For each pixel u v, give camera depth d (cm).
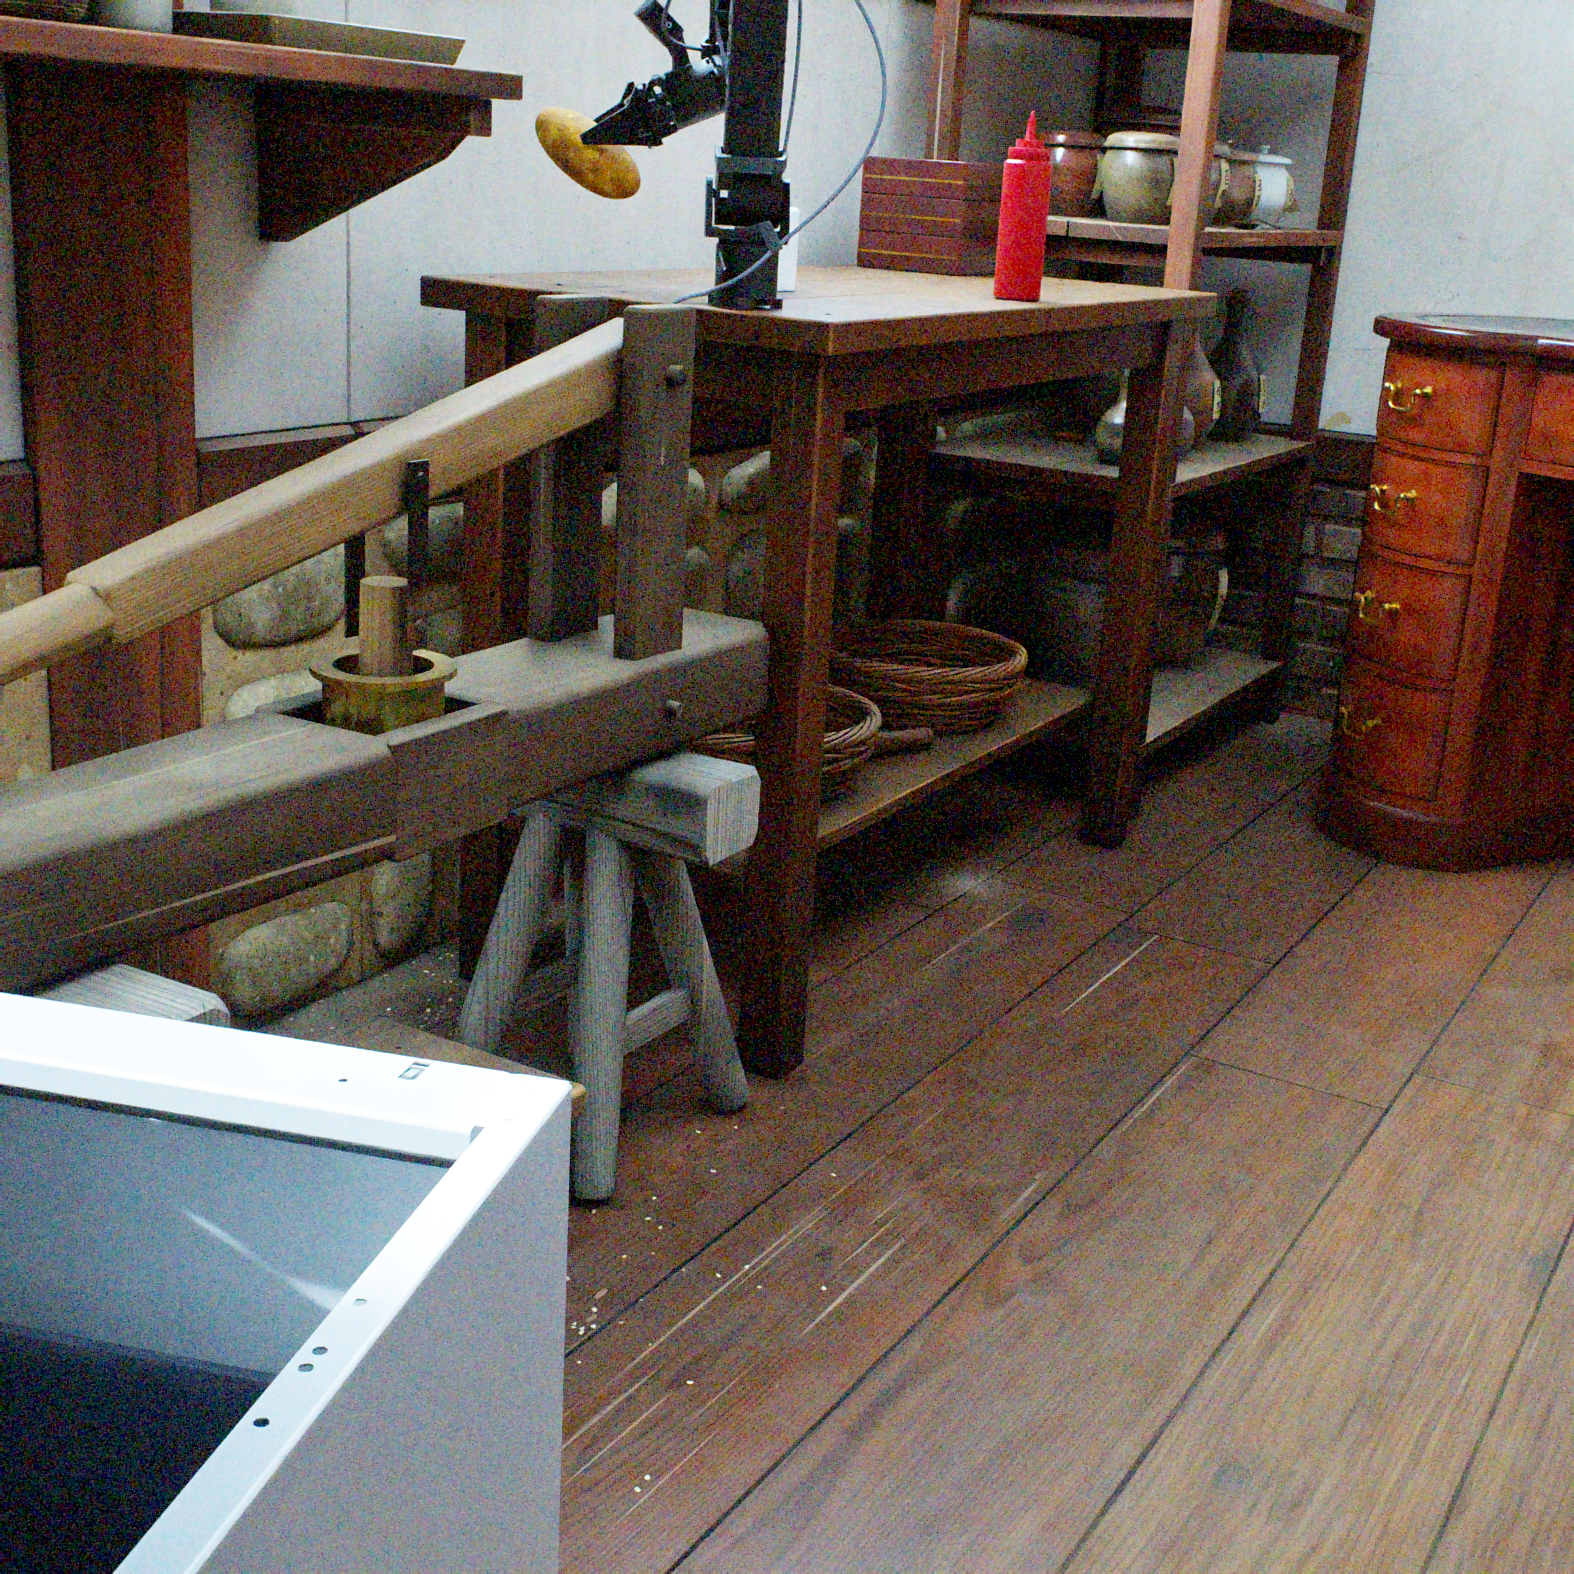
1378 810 293.1
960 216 269.7
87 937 129.1
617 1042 183.9
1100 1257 181.3
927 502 311.9
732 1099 202.5
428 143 182.4
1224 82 353.9
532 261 232.4
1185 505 374.4
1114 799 288.9
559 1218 93.4
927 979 240.4
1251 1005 239.3
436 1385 79.4
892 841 288.3
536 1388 93.1
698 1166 192.6
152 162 178.8
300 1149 95.4
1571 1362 169.9
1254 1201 193.2
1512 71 330.1
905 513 296.1
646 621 178.9
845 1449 151.9
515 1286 88.0
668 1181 189.4
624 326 171.2
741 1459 149.9
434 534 222.0
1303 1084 219.1
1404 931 266.7
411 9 207.2
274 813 141.0
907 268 274.9
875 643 283.0
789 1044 212.0
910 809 303.1
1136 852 290.7
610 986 183.3
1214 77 273.3
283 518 142.5
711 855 179.7
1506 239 336.4
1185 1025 232.3
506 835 224.3
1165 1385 162.7
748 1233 181.3
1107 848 291.3
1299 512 353.0
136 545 135.6
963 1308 171.7
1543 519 280.0
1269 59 349.1
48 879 125.4
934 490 333.9
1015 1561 141.0
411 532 153.0
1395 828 291.7
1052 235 291.1
